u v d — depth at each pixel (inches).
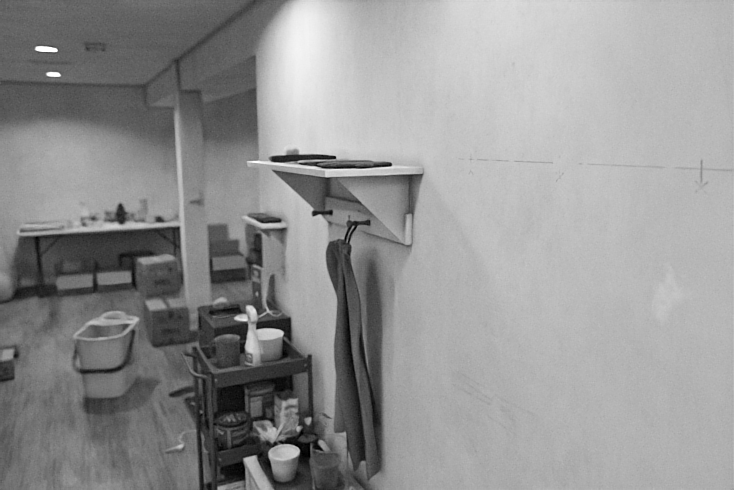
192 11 128.10
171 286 218.79
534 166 50.55
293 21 100.37
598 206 44.67
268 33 113.02
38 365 184.68
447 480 66.96
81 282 268.17
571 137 46.57
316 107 93.95
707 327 37.55
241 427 96.69
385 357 78.66
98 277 271.26
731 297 36.01
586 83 44.82
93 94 287.29
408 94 68.32
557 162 48.11
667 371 40.39
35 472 124.86
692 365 38.68
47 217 286.48
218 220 320.43
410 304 71.56
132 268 286.89
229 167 318.93
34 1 117.92
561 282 48.71
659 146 39.66
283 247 114.55
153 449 133.82
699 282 37.81
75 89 283.84
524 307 53.04
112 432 141.79
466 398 62.34
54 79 265.21
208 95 229.91
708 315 37.43
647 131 40.39
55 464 127.90
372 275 80.34
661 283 40.30
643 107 40.54
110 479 122.07
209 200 316.99
